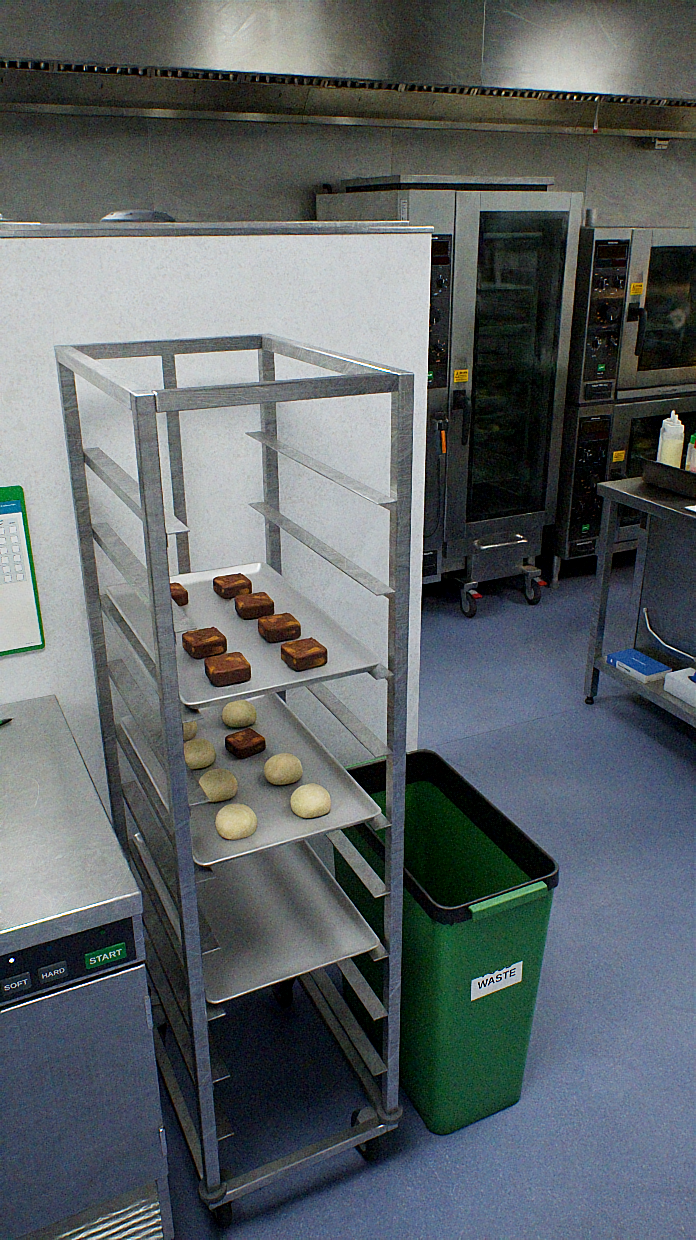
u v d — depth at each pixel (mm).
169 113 4126
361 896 2100
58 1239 1602
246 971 1664
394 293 1972
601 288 4296
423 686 3953
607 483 3470
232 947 1719
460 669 4100
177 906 1625
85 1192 1555
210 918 1790
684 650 3516
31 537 1821
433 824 2304
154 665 1516
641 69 3388
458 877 2229
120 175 4203
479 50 3105
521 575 5174
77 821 1535
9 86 3794
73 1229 1601
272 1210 1867
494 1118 2056
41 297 1680
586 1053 2215
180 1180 1926
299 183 4558
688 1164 1954
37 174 4060
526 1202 1880
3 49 2535
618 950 2525
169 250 1747
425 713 3737
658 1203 1877
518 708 3772
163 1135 1576
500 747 3495
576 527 4751
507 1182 1919
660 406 4714
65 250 1671
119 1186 1584
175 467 1774
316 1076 2158
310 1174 1937
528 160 5041
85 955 1389
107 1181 1568
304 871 1918
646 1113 2066
